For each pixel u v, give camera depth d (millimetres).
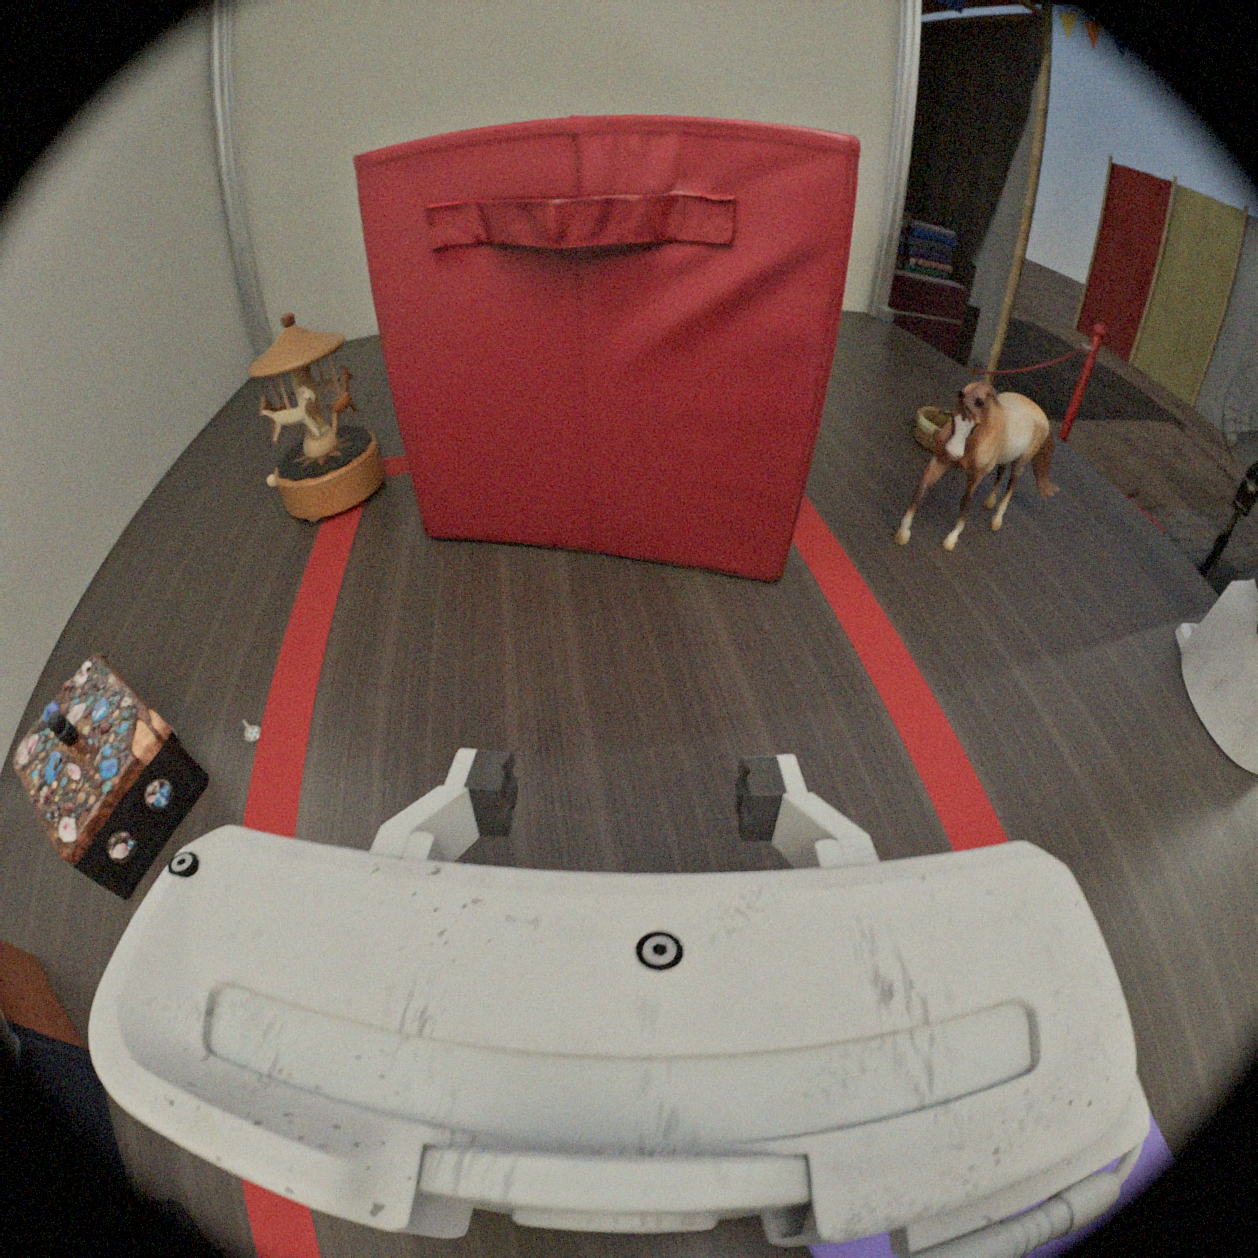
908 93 605
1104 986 63
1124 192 4204
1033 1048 59
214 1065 51
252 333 739
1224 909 181
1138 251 4520
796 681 323
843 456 514
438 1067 64
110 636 338
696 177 206
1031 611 367
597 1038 70
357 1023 68
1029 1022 64
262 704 302
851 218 208
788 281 236
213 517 451
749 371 276
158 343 480
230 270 632
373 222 236
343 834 249
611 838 256
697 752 290
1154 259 4310
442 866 99
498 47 518
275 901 85
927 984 74
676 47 559
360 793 266
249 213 604
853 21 510
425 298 270
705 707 310
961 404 293
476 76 550
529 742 293
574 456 338
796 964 81
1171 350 4695
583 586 377
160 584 383
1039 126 1459
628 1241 123
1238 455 957
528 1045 68
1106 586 393
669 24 524
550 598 369
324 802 260
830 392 631
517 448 339
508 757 143
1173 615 369
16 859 189
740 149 190
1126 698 306
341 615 357
